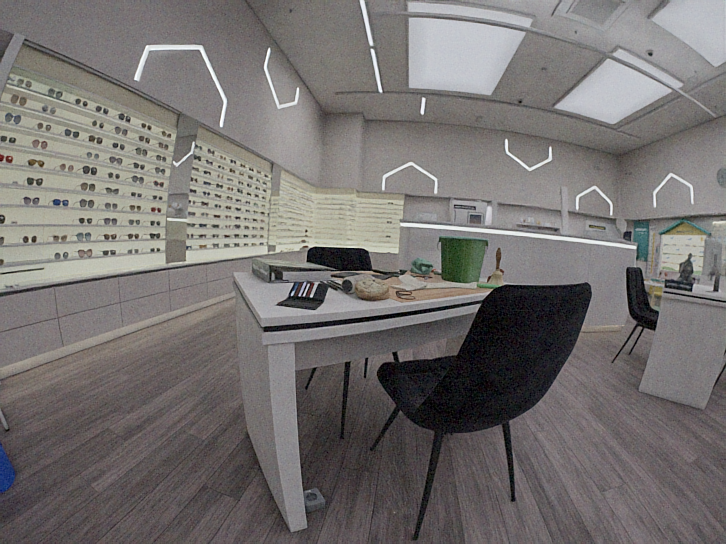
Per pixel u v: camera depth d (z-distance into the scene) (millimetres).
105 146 1382
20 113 600
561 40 1985
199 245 2757
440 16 2121
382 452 1026
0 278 653
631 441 804
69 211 1245
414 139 6734
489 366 510
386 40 3495
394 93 5203
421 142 6719
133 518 394
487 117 5837
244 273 1000
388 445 1075
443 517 661
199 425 1004
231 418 1120
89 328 1307
